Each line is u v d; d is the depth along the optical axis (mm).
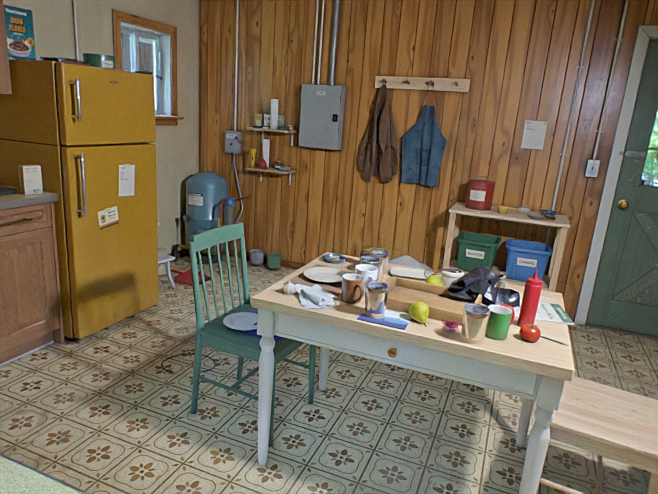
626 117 3412
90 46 3499
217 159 4783
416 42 3849
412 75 3914
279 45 4287
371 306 1728
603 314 3758
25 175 2623
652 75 3318
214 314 3545
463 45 3725
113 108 2899
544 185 3721
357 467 2103
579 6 3391
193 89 4612
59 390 2506
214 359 2917
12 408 2338
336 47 4099
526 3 3508
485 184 3604
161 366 2799
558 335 1709
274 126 4290
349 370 2896
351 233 4410
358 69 4069
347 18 4013
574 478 2126
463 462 2179
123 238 3143
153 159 3277
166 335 3176
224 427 2305
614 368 3143
